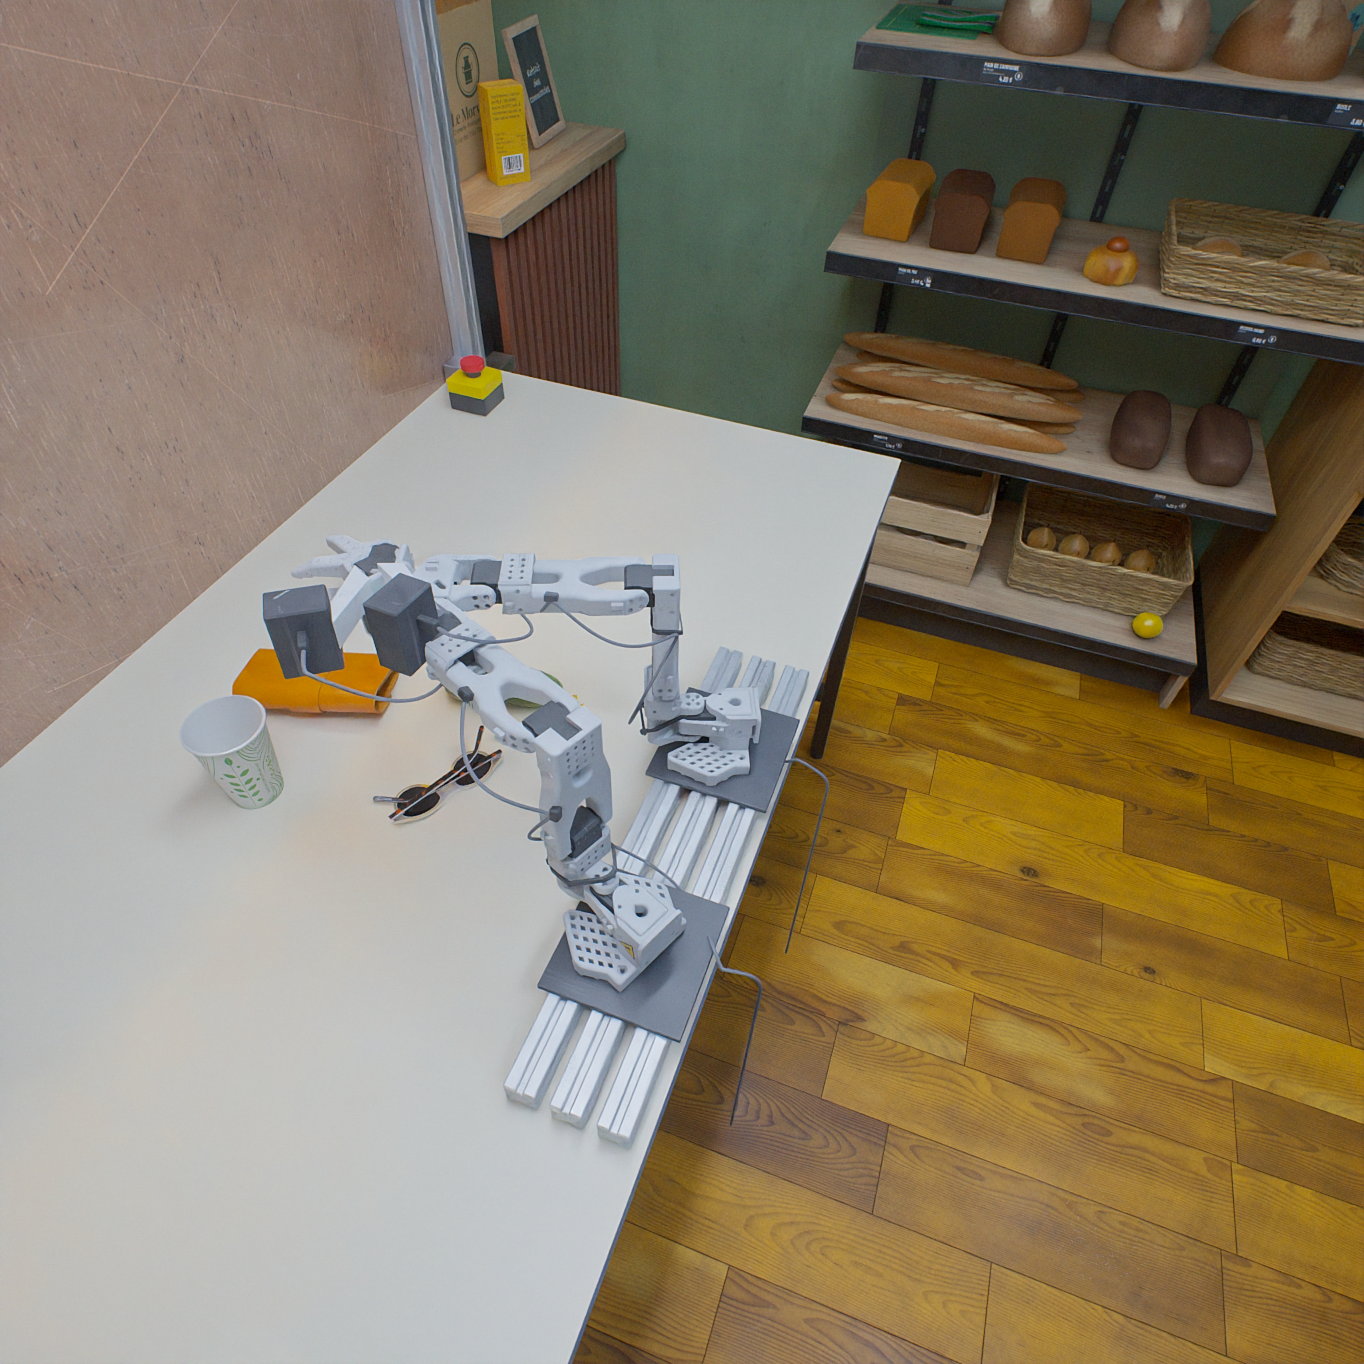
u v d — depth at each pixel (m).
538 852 0.911
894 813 1.883
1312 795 1.952
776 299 2.264
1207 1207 1.386
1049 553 2.036
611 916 0.760
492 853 0.908
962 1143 1.438
